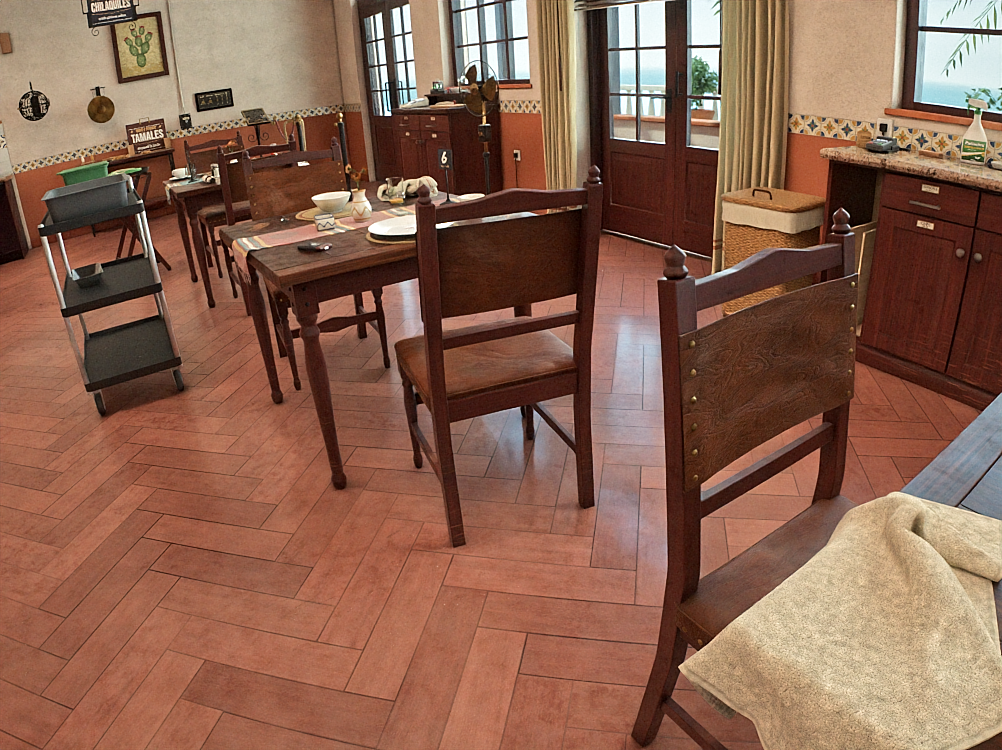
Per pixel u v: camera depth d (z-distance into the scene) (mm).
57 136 6327
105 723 1251
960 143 2370
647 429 2294
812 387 1024
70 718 1253
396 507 1973
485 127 4655
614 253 4366
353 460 2226
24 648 1437
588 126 4636
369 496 2031
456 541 1788
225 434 2437
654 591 1586
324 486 2093
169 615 1573
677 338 816
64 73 6115
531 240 1511
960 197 2060
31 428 2566
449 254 1465
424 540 1826
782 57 2920
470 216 1410
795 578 588
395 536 1848
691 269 3964
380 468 2173
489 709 1304
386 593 1640
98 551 1810
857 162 2367
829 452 1117
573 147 4447
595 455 2167
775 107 3011
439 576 1689
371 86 7453
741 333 888
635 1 3706
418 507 1967
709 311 3300
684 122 3966
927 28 2416
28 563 1750
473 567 1714
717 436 905
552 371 1735
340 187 2898
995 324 2077
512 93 5026
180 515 1973
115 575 1713
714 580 986
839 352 1031
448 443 1687
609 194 4785
